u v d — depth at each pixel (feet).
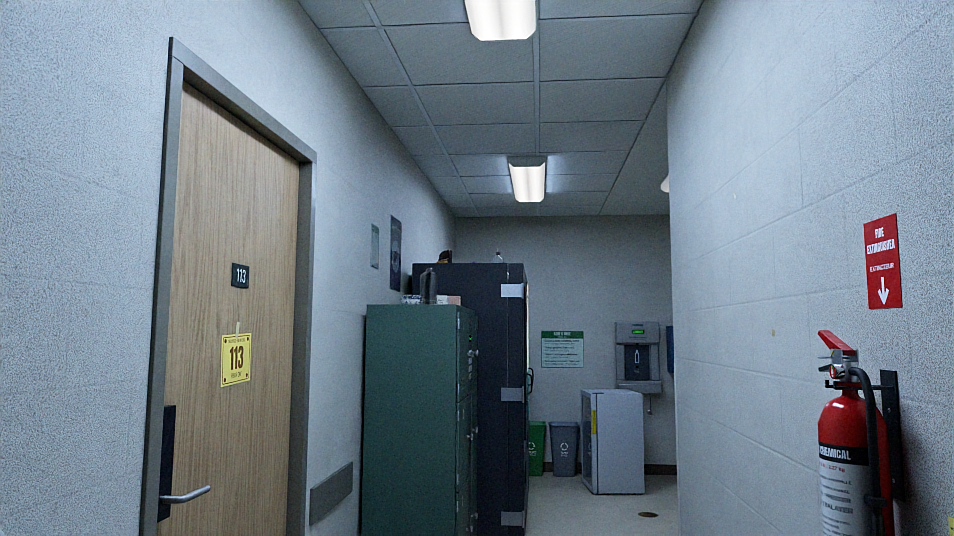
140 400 4.690
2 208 3.496
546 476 20.431
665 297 21.365
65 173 3.964
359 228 10.417
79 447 4.068
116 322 4.430
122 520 4.482
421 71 9.896
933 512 3.308
